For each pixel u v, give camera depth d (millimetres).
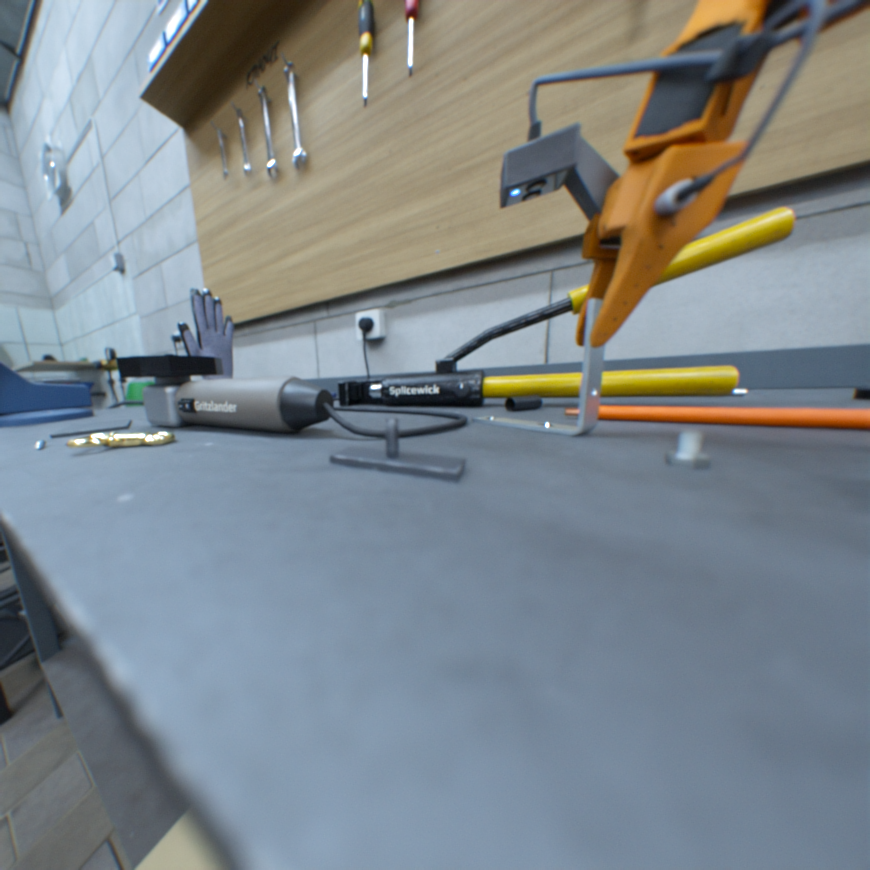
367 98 625
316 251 766
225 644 59
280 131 762
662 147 143
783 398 324
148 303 1390
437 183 579
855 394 293
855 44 323
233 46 749
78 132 1476
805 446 159
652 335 475
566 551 82
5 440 363
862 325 370
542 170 183
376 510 114
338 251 730
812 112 345
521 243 521
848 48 326
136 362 338
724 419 215
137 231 1326
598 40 428
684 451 140
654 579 69
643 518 96
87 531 111
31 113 1774
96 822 597
